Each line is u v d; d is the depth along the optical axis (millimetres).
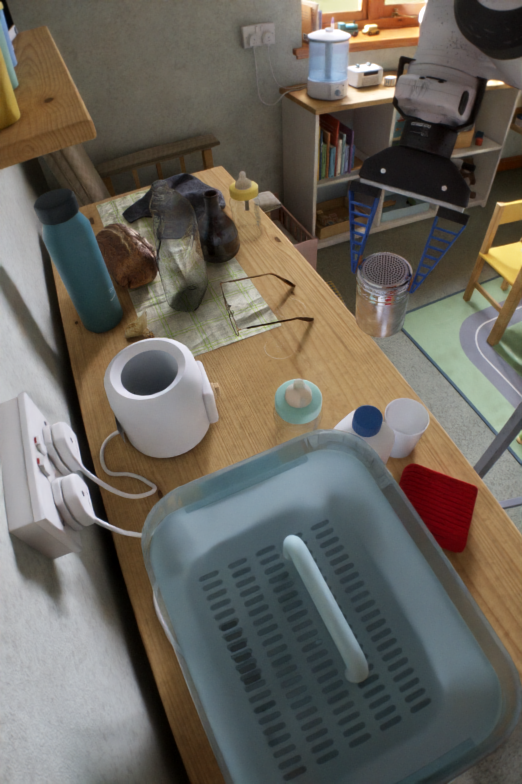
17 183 994
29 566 354
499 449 930
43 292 895
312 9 1634
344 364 742
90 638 419
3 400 447
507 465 1525
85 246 683
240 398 716
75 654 365
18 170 1072
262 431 678
